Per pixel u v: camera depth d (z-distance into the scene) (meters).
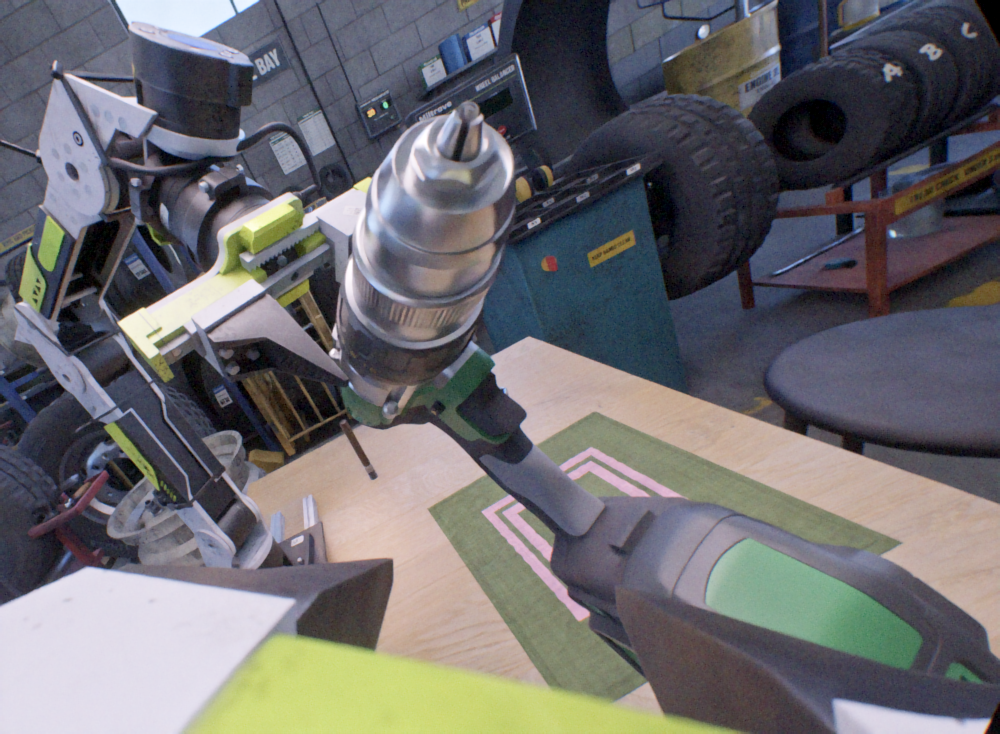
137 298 2.847
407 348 0.138
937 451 0.514
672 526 0.153
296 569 0.080
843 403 0.586
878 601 0.122
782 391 0.647
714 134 1.275
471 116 0.082
